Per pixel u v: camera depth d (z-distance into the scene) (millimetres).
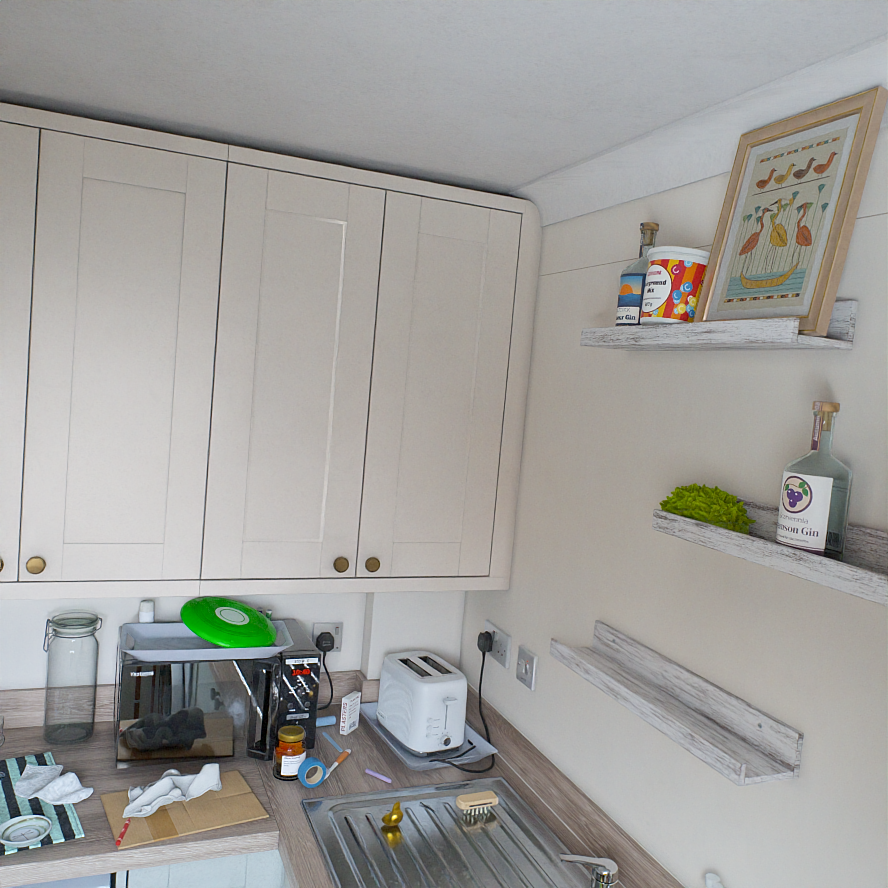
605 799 1671
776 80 1217
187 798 1694
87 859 1517
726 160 1420
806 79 1183
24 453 1681
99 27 1240
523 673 2001
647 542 1586
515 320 2046
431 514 2016
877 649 1105
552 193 1938
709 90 1281
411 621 2310
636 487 1629
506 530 2095
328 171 1835
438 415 1997
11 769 1793
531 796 1880
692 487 1353
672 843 1472
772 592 1283
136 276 1710
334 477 1910
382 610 2274
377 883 1517
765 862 1267
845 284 1185
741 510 1308
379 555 1971
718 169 1440
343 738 2095
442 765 1975
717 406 1423
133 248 1702
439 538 2030
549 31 1120
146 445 1750
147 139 1690
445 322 1979
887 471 1105
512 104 1422
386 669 2141
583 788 1748
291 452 1870
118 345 1710
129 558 1756
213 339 1776
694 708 1419
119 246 1692
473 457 2039
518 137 1607
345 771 1922
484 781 1928
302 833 1651
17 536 1670
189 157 1722
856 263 1169
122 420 1727
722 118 1364
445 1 1058
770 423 1306
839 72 1142
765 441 1314
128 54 1342
